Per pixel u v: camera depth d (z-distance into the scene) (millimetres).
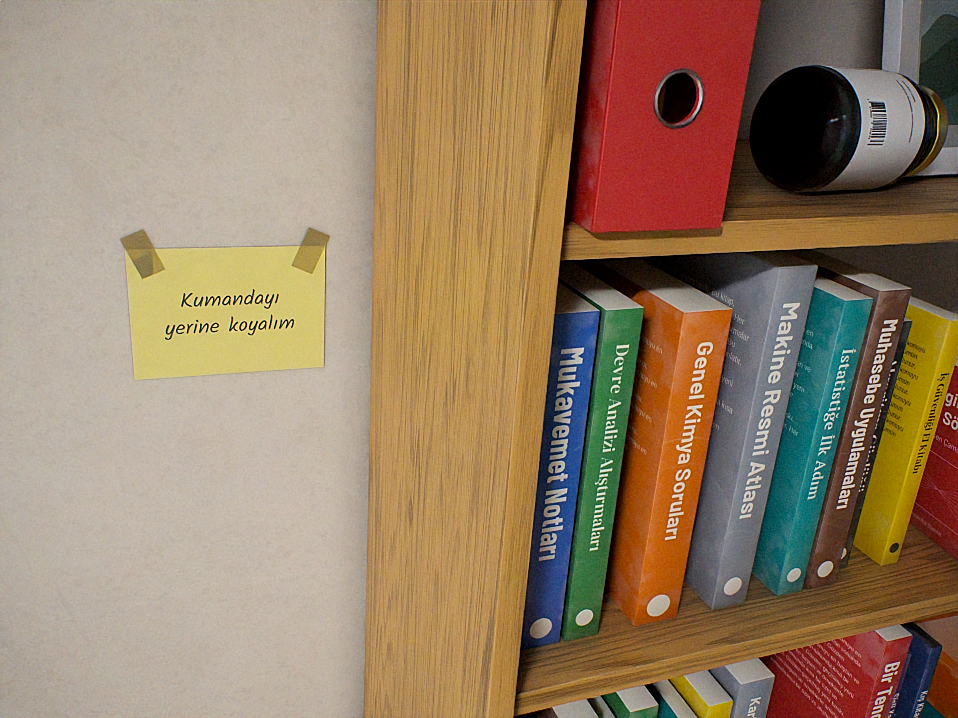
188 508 747
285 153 664
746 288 577
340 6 639
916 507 765
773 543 662
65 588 734
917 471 681
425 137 556
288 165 669
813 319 603
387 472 716
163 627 782
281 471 765
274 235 685
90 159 619
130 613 765
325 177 682
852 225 506
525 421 462
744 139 784
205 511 753
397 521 698
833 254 872
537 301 437
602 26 406
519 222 431
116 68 604
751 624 632
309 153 671
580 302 521
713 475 627
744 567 639
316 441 766
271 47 633
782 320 562
